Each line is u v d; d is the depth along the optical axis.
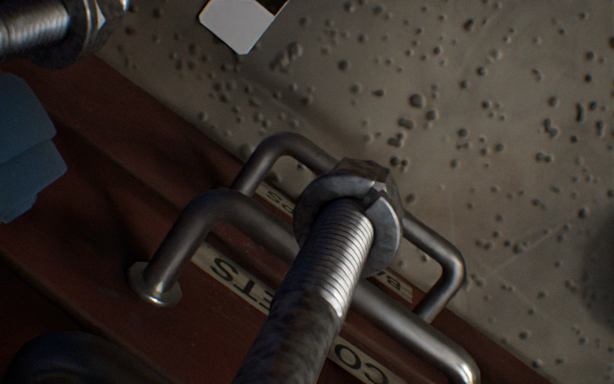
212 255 0.191
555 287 0.274
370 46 0.258
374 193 0.109
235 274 0.190
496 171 0.264
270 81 0.268
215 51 0.268
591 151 0.256
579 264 0.269
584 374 0.282
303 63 0.264
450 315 0.269
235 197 0.149
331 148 0.272
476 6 0.248
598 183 0.259
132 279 0.155
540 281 0.274
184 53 0.270
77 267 0.148
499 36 0.250
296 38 0.262
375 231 0.106
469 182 0.267
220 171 0.247
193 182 0.224
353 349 0.196
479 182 0.267
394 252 0.106
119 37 0.272
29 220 0.150
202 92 0.274
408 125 0.265
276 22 0.261
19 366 0.082
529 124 0.257
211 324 0.163
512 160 0.262
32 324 0.124
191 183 0.222
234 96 0.272
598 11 0.241
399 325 0.150
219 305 0.173
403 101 0.262
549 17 0.245
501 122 0.259
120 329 0.140
